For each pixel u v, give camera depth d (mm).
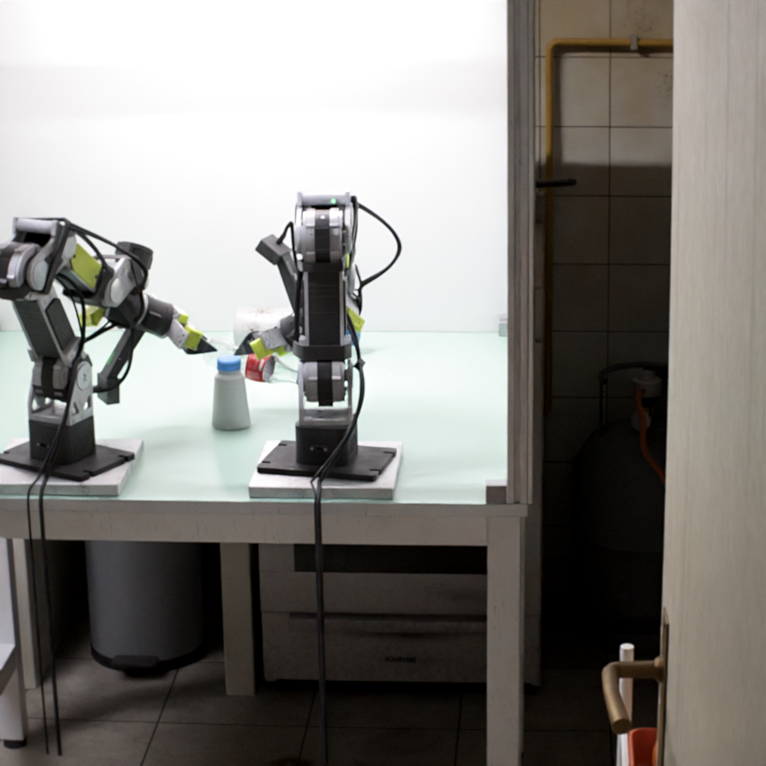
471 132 3847
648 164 4672
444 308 3945
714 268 1629
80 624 4809
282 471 3167
